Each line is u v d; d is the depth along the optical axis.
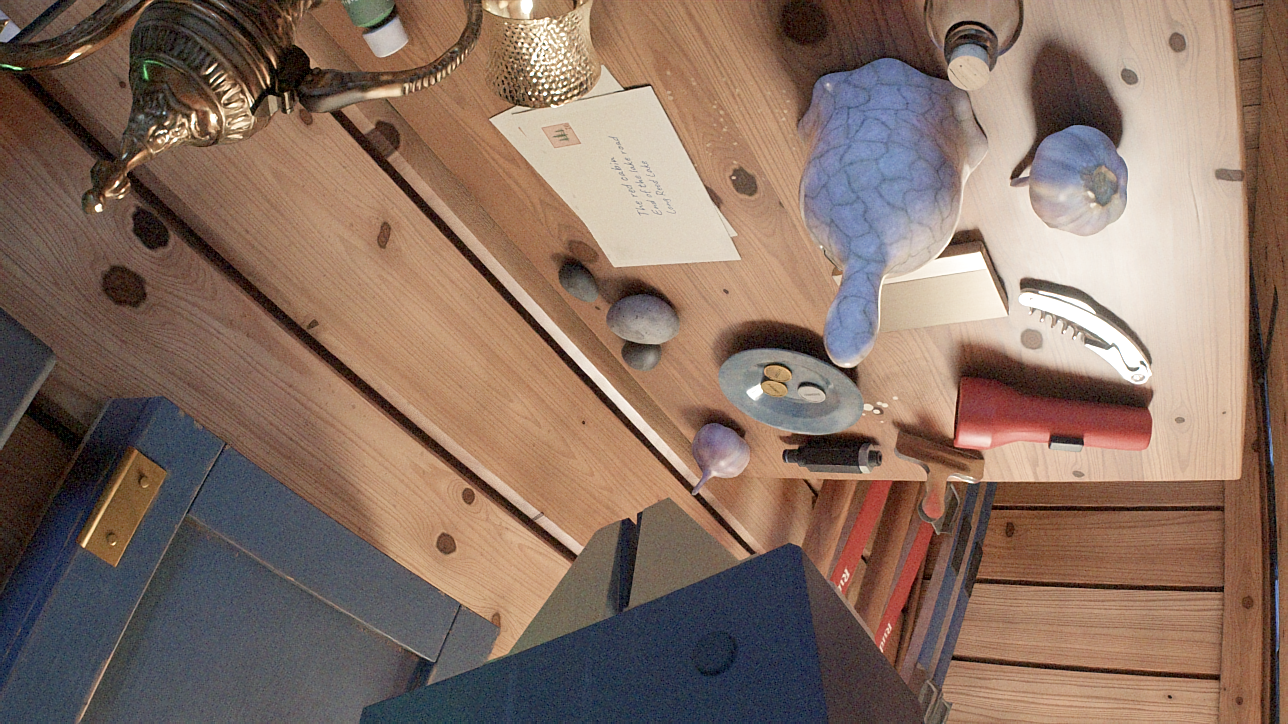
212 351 0.463
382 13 0.457
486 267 0.655
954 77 0.276
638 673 0.110
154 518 0.343
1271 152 1.040
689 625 0.112
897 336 0.571
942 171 0.373
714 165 0.500
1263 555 1.050
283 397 0.500
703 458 0.755
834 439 0.718
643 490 0.787
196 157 0.459
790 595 0.105
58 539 0.331
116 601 0.325
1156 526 1.185
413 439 0.580
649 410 0.800
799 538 1.037
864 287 0.367
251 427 0.481
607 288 0.650
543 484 0.681
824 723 0.089
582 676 0.116
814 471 0.727
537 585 0.667
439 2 0.463
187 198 0.454
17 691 0.283
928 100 0.387
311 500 0.511
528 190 0.583
